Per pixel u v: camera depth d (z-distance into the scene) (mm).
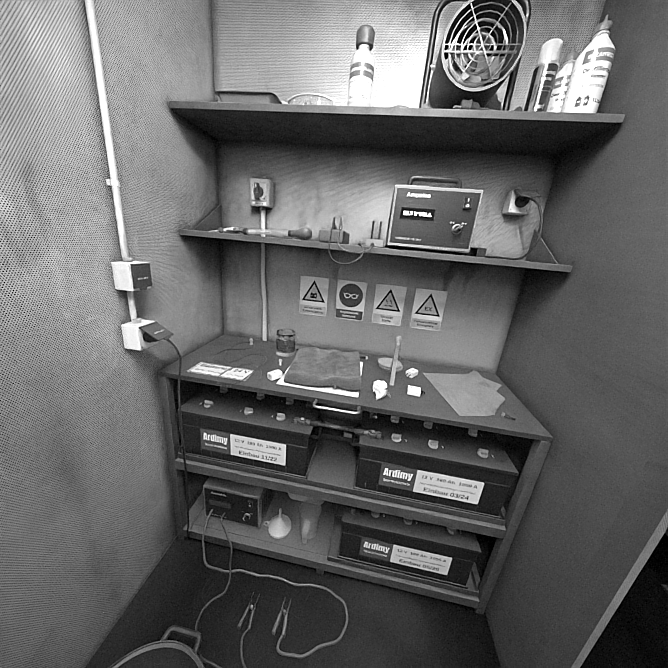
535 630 761
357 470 955
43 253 579
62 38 563
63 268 619
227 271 1247
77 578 751
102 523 806
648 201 598
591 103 710
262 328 1301
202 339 1175
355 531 1035
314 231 1135
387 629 952
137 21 713
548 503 776
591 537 628
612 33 768
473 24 699
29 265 558
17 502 591
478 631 968
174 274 962
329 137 954
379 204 1067
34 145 541
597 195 745
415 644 922
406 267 1118
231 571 1068
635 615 1055
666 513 558
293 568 1103
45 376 612
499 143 872
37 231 564
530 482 826
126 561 916
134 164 757
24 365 571
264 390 883
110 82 667
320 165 1060
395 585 1043
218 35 991
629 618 1044
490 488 888
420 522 1048
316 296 1213
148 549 1014
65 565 713
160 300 914
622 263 642
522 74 889
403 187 812
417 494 940
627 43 712
